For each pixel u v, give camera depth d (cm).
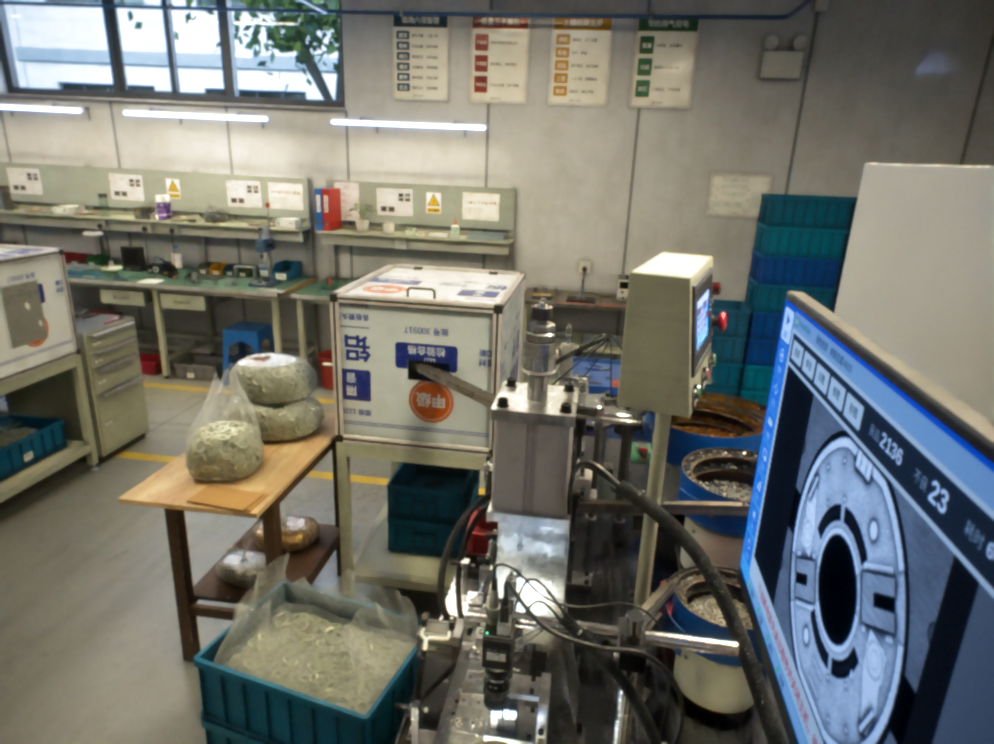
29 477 346.2
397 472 295.9
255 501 213.3
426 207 537.3
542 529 103.9
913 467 37.3
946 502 33.7
